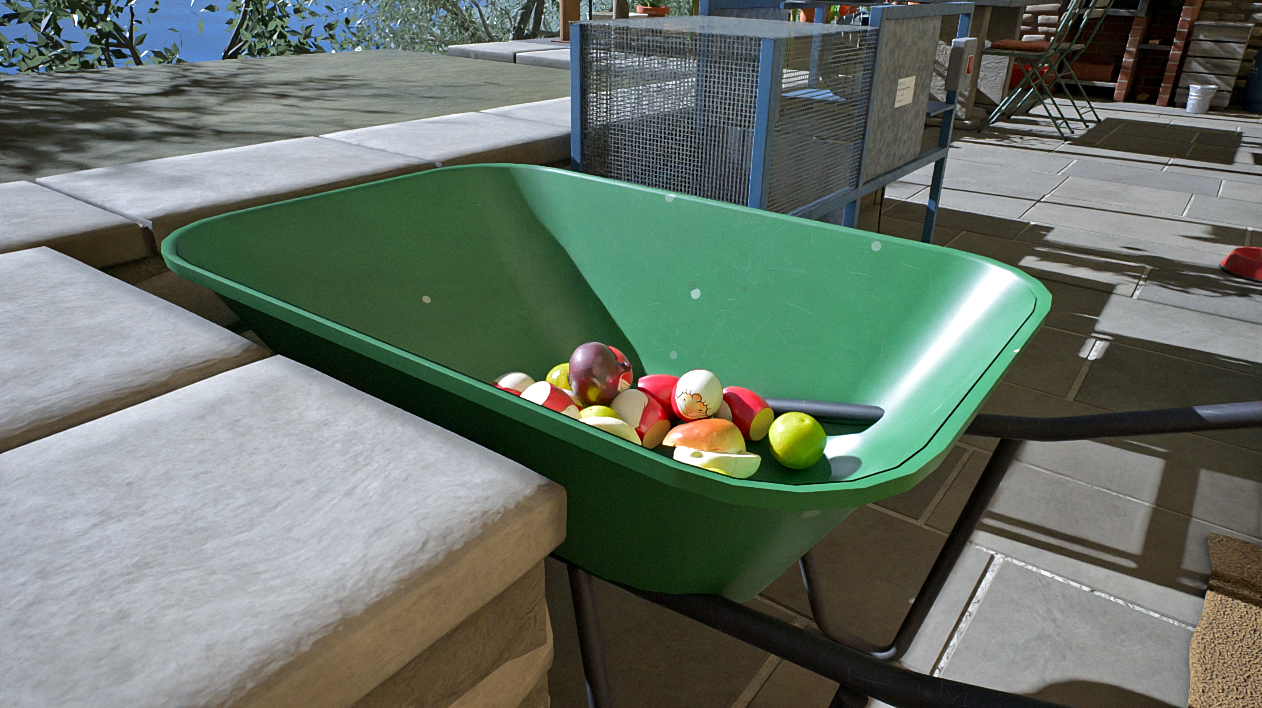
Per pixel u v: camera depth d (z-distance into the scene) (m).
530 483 0.543
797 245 1.041
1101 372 2.000
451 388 0.631
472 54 3.245
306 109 2.063
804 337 1.034
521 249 1.230
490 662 0.542
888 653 1.109
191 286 1.114
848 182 1.708
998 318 0.867
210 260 0.925
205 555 0.466
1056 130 5.185
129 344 0.713
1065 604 1.252
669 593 0.685
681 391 0.958
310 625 0.421
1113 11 6.292
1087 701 1.085
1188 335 2.226
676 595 0.681
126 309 0.783
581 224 1.223
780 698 1.075
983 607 1.241
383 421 0.609
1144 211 3.414
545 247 1.237
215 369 0.681
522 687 0.573
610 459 0.554
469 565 0.478
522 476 0.550
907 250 0.968
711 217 1.107
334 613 0.429
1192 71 6.155
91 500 0.510
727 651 1.146
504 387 1.004
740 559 0.610
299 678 0.396
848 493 0.505
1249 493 1.541
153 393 0.644
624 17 3.299
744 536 0.578
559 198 1.245
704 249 1.112
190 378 0.666
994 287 0.896
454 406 0.684
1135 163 4.309
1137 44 6.290
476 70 2.899
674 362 1.134
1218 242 3.036
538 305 1.201
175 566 0.457
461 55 3.281
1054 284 2.565
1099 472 1.593
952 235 3.017
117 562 0.459
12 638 0.406
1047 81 6.722
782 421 0.944
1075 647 1.172
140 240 1.044
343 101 2.193
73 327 0.741
